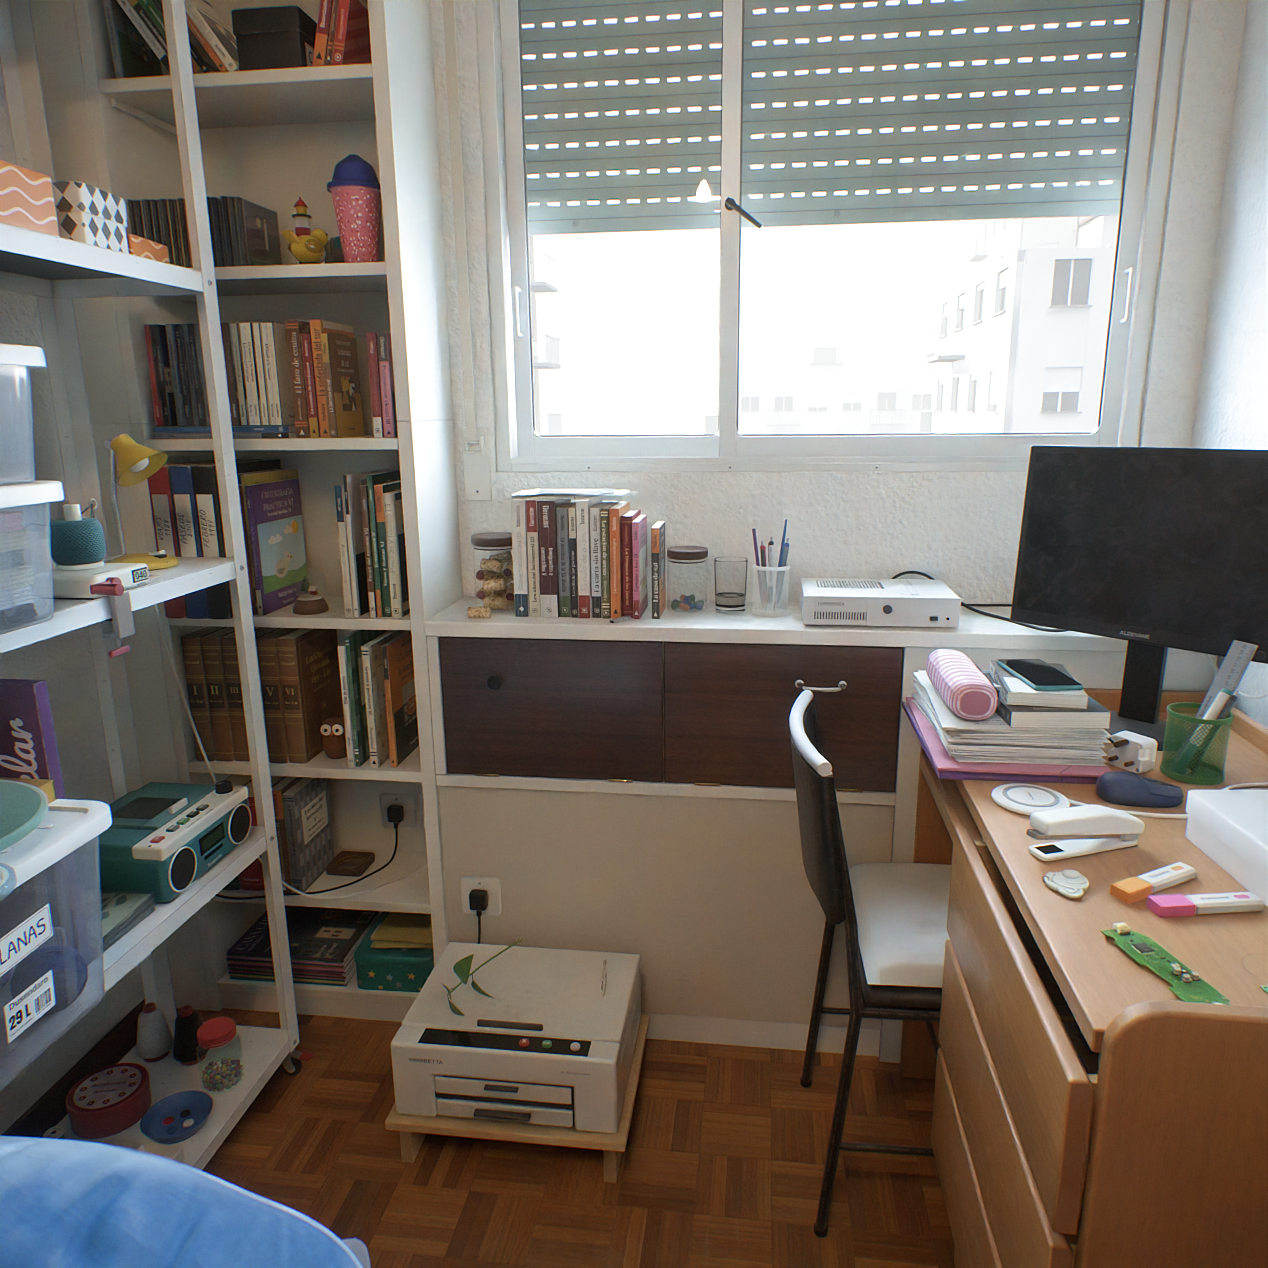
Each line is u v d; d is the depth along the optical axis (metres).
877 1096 1.815
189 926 2.048
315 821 2.057
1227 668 1.345
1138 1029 0.775
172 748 1.948
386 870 2.107
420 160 1.735
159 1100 1.661
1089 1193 0.821
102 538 1.337
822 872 1.384
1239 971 0.881
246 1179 1.632
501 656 1.804
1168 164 1.683
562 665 1.793
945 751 1.400
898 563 1.900
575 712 1.812
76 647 1.806
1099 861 1.096
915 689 1.718
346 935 2.130
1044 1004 0.905
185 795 1.659
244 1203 0.754
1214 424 1.685
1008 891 1.272
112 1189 0.708
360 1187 1.613
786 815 1.818
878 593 1.730
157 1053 1.789
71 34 1.636
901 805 1.774
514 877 1.928
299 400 1.750
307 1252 0.740
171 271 1.443
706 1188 1.604
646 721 1.797
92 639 1.707
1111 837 1.124
